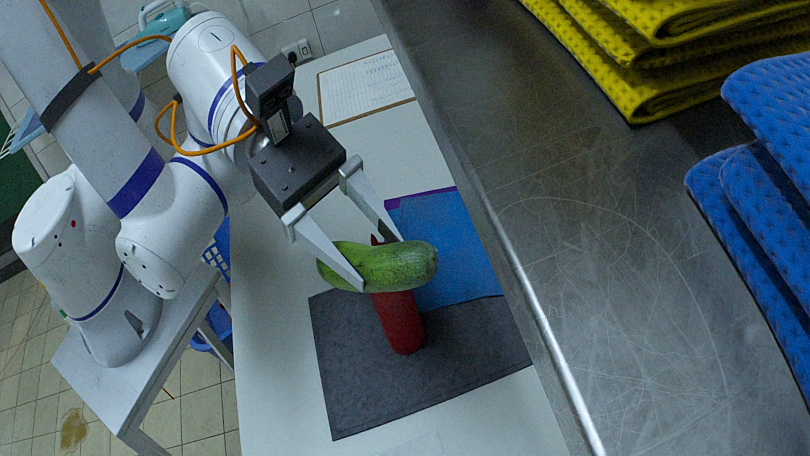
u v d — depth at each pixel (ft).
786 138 0.352
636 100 0.594
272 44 7.591
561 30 0.733
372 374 2.395
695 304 0.450
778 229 0.371
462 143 0.662
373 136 3.509
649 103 0.603
